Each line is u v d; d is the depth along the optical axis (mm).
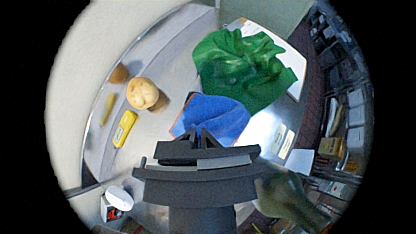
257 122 224
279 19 254
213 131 146
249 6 273
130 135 221
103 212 178
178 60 250
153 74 245
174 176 59
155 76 244
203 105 187
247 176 62
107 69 150
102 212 180
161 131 223
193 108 187
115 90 188
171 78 242
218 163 69
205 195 54
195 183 60
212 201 50
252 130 222
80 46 56
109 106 189
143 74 246
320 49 1230
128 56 172
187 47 257
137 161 211
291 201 66
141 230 527
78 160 117
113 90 181
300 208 51
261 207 92
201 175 61
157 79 242
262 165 63
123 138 210
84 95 115
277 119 225
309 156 368
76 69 72
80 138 125
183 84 239
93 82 128
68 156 81
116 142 201
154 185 56
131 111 220
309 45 1381
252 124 224
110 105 191
